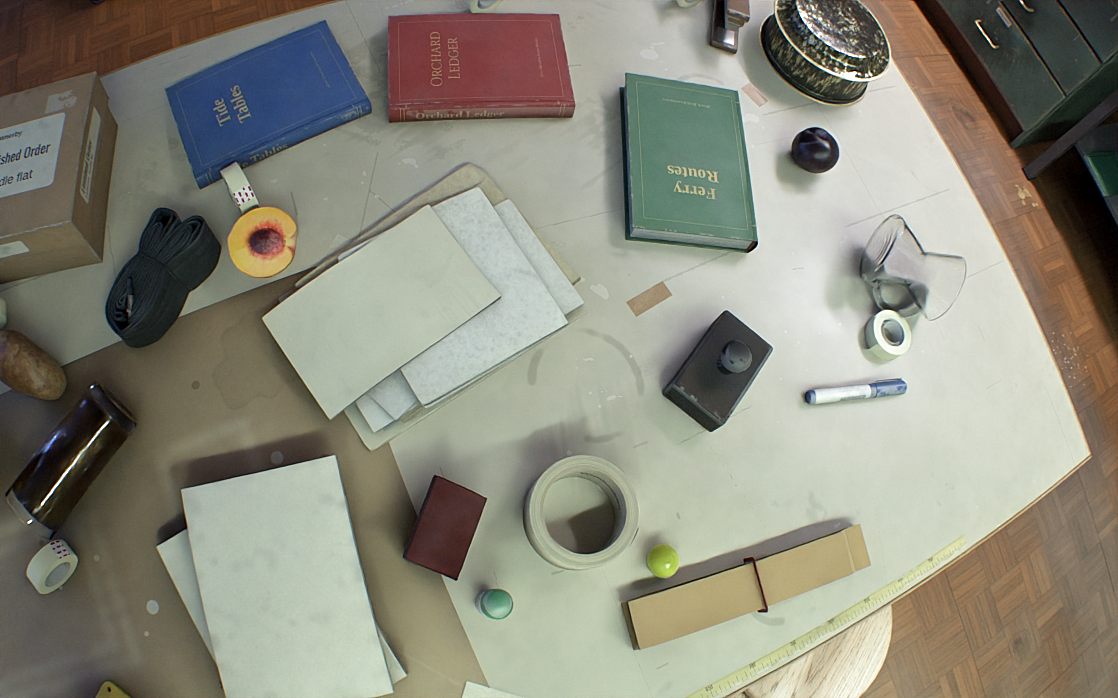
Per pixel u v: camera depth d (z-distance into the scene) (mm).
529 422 700
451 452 676
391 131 767
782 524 717
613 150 814
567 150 802
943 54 2147
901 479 760
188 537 581
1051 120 1925
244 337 668
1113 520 1723
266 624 559
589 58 851
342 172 741
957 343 833
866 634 1020
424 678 608
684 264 785
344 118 746
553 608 651
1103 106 1648
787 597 674
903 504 751
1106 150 1851
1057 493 1702
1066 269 1965
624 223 786
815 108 901
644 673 647
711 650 665
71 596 556
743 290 790
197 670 566
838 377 782
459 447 679
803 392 767
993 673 1508
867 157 894
